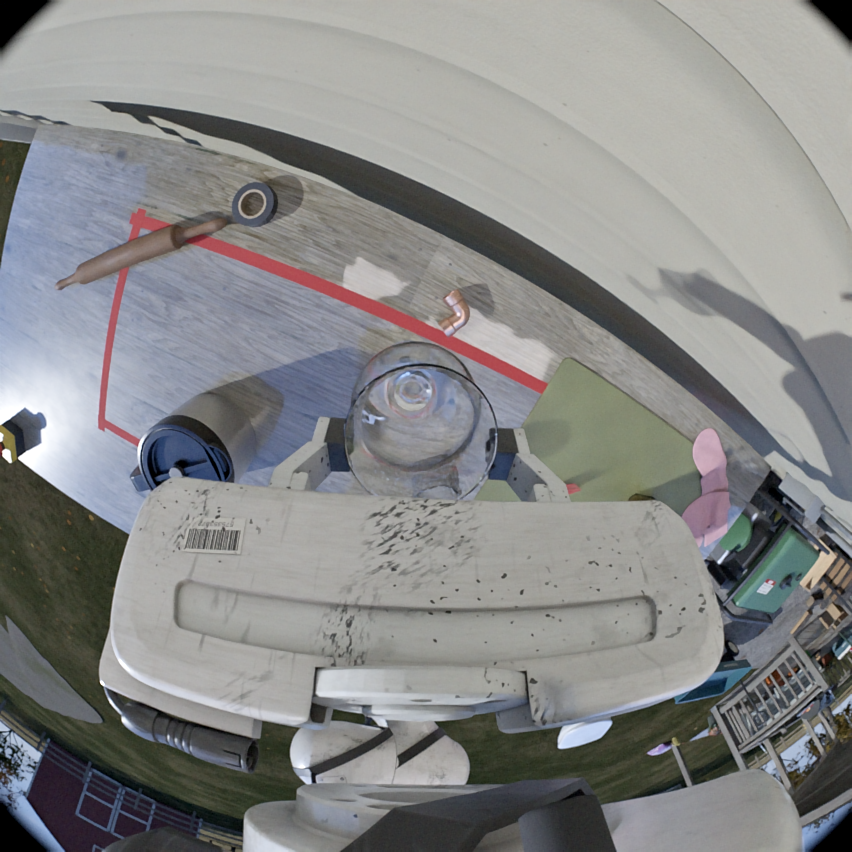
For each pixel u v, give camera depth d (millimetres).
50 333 457
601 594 99
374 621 93
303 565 100
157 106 375
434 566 104
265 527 107
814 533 1940
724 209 142
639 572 105
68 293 435
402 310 501
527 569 105
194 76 233
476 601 97
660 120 112
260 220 421
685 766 3385
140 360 499
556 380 548
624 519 120
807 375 251
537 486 139
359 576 100
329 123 316
